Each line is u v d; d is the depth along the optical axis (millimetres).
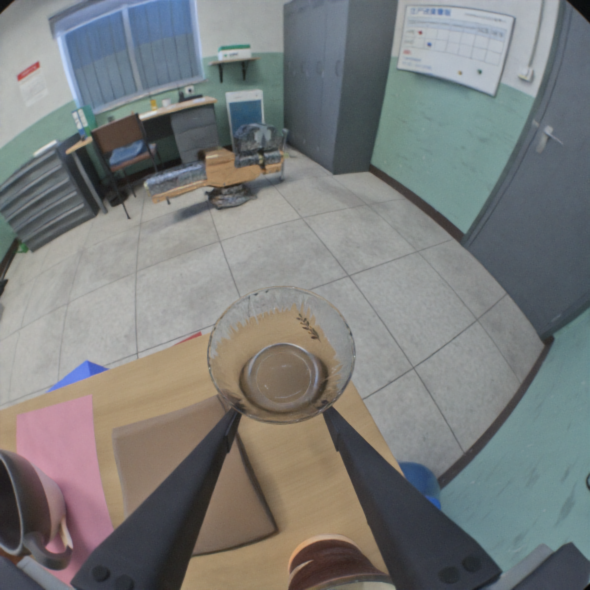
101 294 1143
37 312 1051
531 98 472
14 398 689
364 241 1393
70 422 157
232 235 1414
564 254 698
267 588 92
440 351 959
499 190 974
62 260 1353
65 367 859
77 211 1509
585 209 488
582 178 438
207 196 1732
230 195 1554
